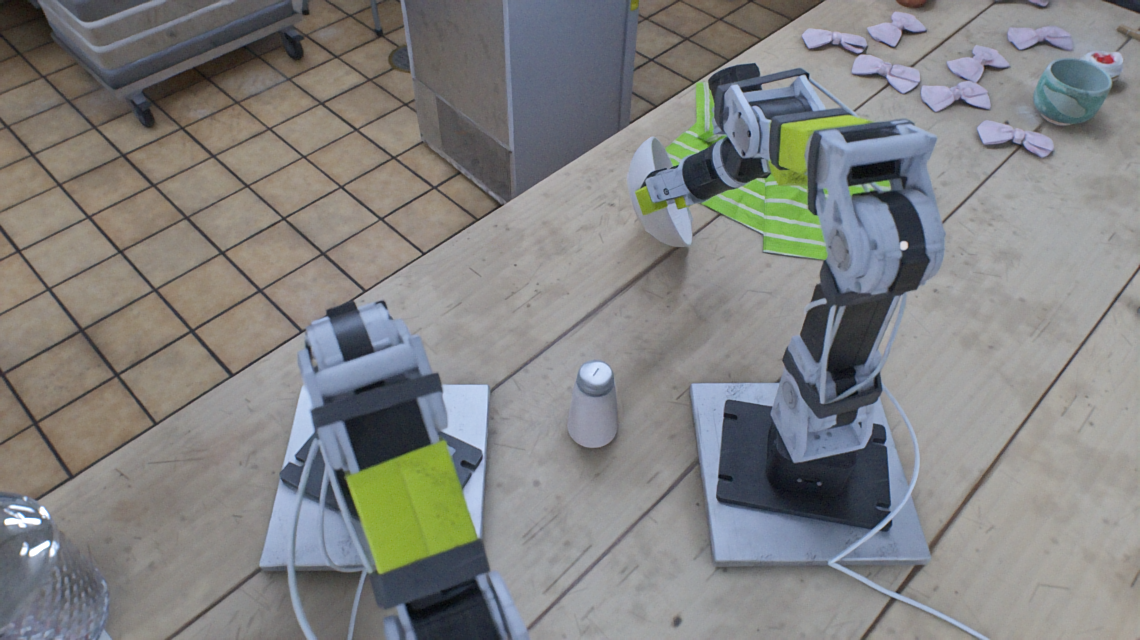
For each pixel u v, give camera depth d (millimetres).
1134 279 1129
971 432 963
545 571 847
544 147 2331
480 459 908
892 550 849
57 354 2097
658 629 809
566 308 1082
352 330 588
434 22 2228
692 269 1131
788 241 1165
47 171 2569
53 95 2827
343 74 2929
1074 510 899
